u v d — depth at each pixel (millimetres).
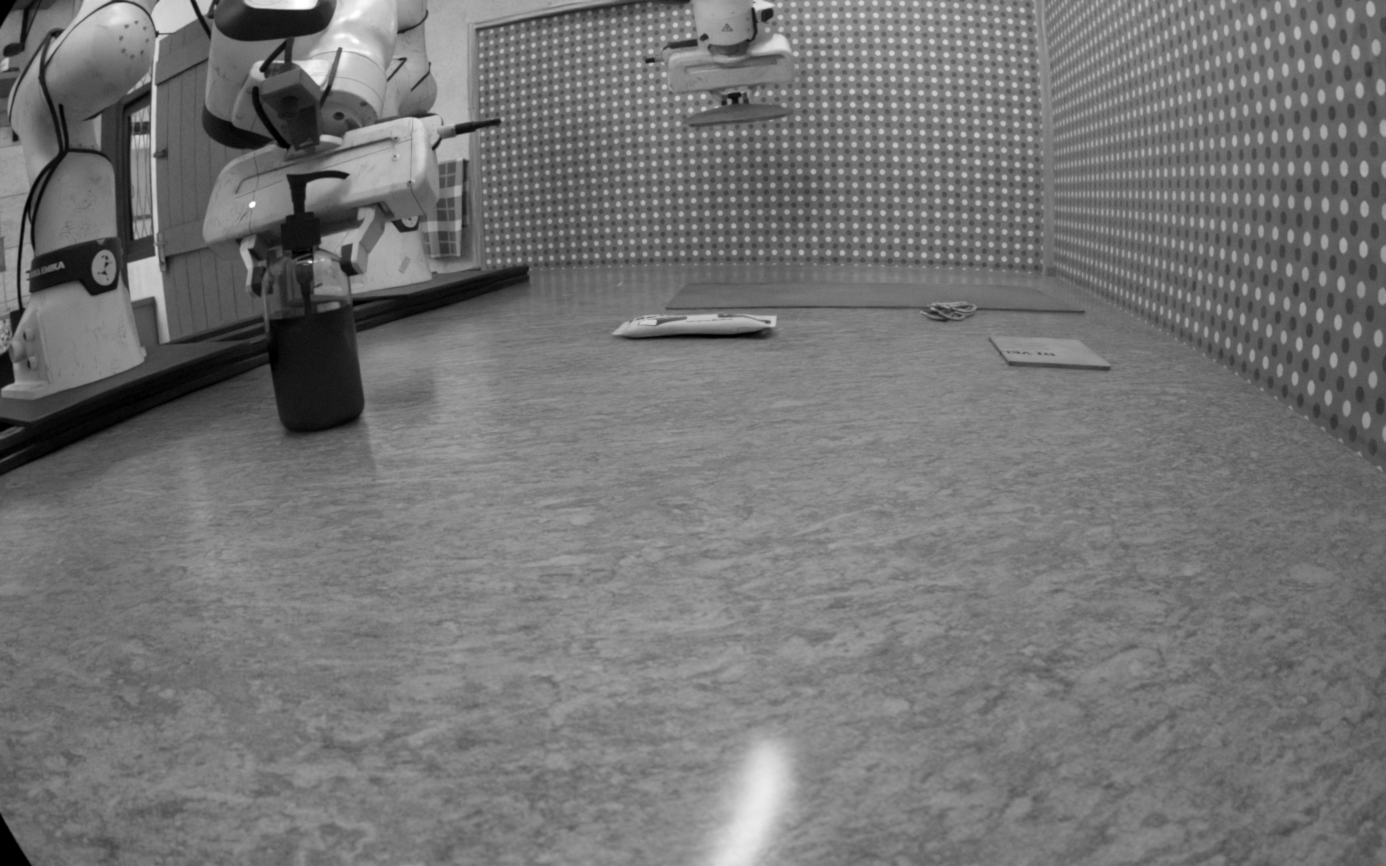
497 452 401
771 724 183
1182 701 167
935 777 157
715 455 387
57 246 460
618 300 995
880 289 1019
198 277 2637
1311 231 384
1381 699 137
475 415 474
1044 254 1305
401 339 789
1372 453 313
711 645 221
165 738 153
